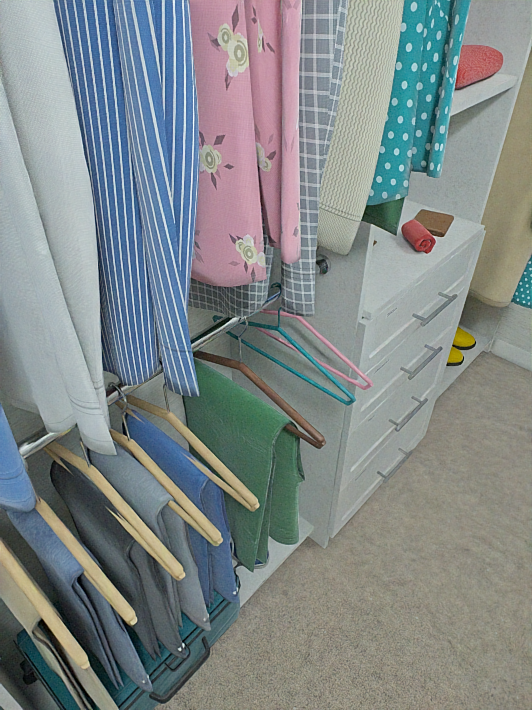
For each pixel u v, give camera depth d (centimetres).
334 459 145.3
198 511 85.1
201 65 44.0
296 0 36.5
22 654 127.5
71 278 39.8
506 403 224.7
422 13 56.6
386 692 142.6
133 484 94.1
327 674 145.8
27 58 30.1
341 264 109.6
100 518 90.3
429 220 141.9
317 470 153.8
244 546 132.8
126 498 97.5
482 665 147.8
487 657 149.4
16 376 58.6
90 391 41.8
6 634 136.3
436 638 153.1
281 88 43.7
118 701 117.4
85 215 36.4
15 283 43.7
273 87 44.0
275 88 44.0
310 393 138.2
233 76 42.7
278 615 157.7
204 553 113.0
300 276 59.5
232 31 40.7
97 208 48.0
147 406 99.2
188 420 125.9
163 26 35.4
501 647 151.4
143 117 35.5
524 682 144.7
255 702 140.6
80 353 39.1
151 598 102.6
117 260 50.7
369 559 171.3
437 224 140.2
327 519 163.4
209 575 121.1
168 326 47.6
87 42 38.4
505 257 158.4
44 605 72.7
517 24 116.9
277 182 49.4
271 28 41.3
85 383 41.3
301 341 130.4
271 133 46.5
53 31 29.7
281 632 154.1
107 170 44.8
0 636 134.9
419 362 154.0
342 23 46.8
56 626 71.5
